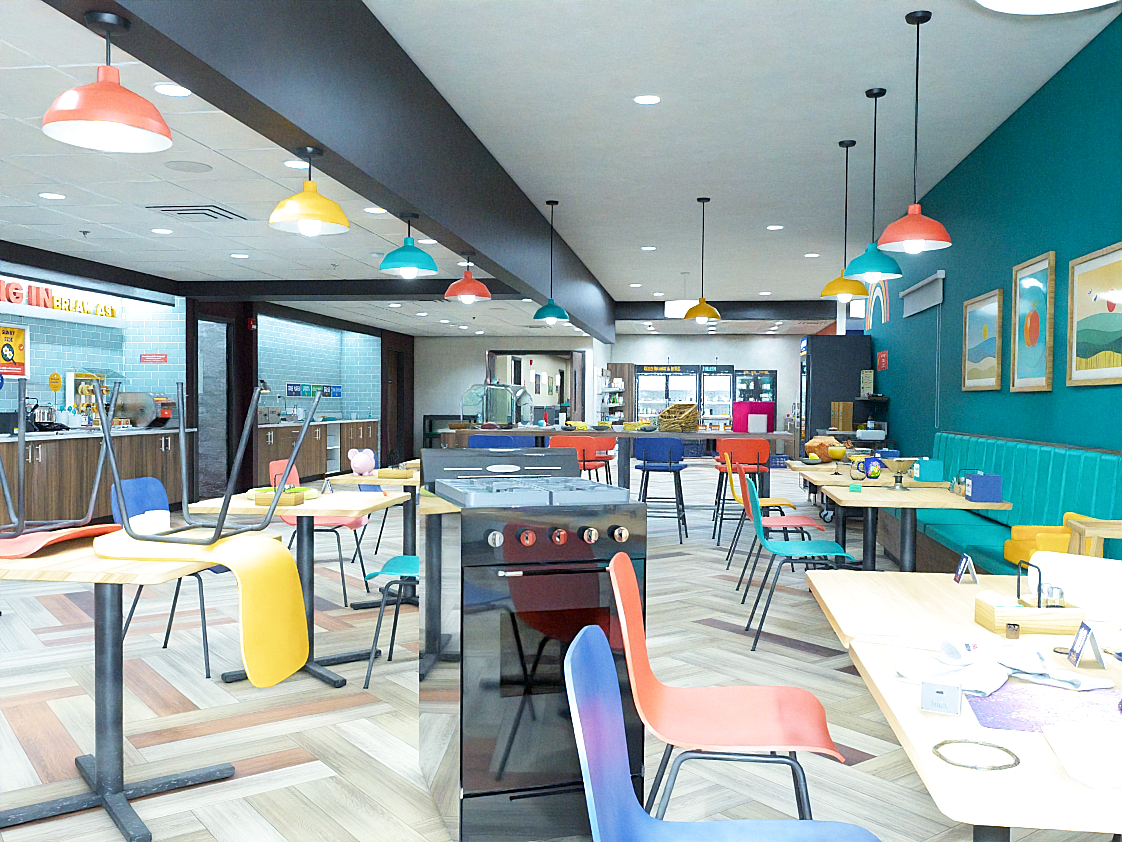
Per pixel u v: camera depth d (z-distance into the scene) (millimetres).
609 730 1589
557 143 7056
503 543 2506
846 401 11181
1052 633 1856
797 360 21114
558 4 4588
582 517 2570
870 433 9654
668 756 2420
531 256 9145
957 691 1364
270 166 5160
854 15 4688
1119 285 4579
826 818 2792
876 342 10996
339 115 4292
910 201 8963
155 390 10447
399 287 9920
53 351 9353
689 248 11799
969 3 4536
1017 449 5641
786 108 6173
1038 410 5690
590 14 4703
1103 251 4727
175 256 8453
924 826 2744
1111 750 1084
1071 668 1617
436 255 8274
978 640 1730
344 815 2784
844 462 6981
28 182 5591
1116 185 4654
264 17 3551
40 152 4907
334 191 5765
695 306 8885
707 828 1648
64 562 2572
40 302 9068
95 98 2655
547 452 3163
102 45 3409
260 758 3221
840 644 4816
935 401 8193
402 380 17976
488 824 2518
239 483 11877
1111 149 4717
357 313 13880
